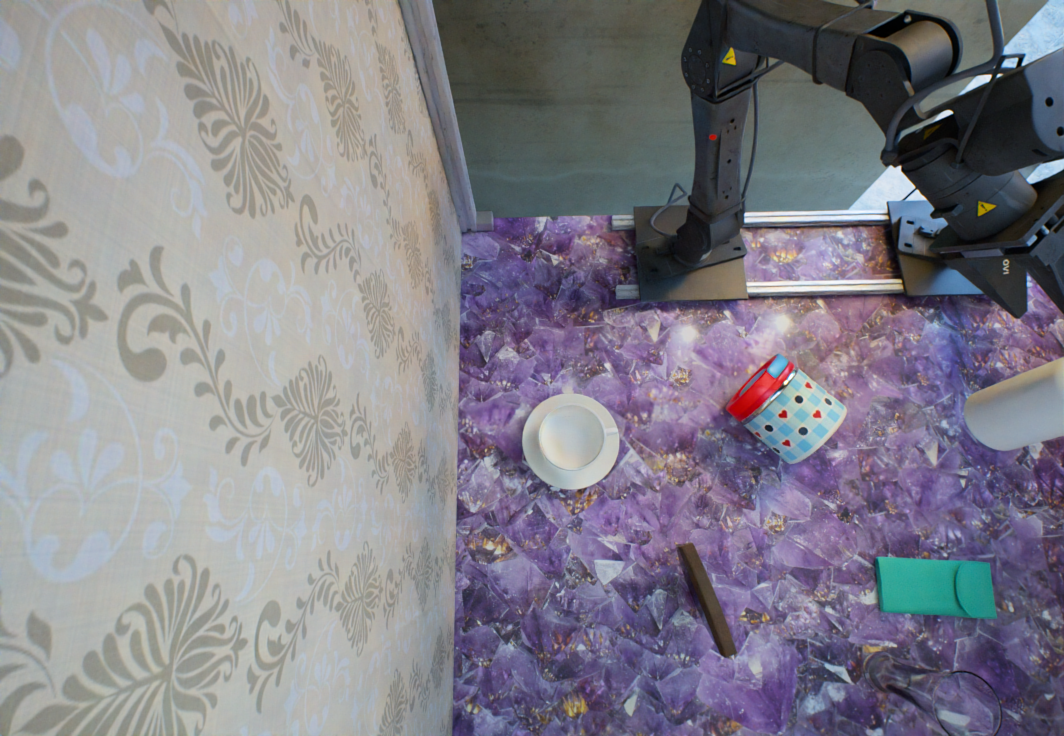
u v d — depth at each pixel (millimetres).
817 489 931
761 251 1046
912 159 500
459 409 972
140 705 196
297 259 331
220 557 246
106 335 184
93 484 177
